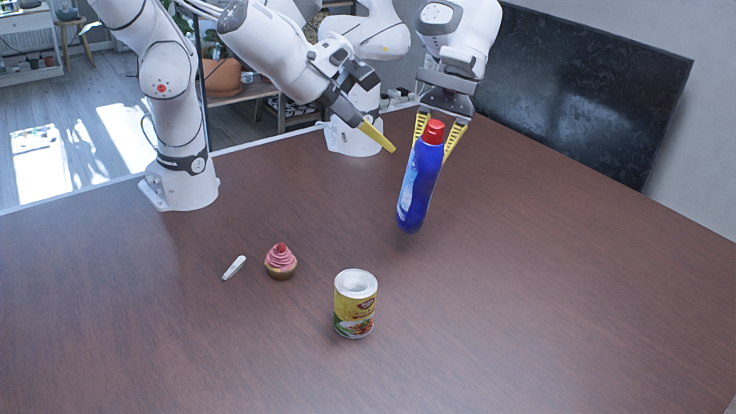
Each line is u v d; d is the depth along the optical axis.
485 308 0.961
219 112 3.586
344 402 0.767
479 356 0.859
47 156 2.918
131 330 0.857
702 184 1.700
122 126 3.316
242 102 3.766
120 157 2.952
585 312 0.964
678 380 0.826
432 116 1.746
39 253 1.009
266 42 0.697
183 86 0.964
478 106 2.271
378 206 1.242
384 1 1.263
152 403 0.738
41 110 3.491
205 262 1.025
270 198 1.243
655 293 1.020
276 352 0.842
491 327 0.919
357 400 0.772
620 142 1.746
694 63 1.600
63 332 0.838
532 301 0.984
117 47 4.650
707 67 1.568
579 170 1.475
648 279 1.059
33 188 2.612
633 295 1.012
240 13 0.679
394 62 2.949
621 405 0.781
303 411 0.749
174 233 1.100
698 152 1.680
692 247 1.171
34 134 3.159
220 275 0.995
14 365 0.768
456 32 0.989
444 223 1.196
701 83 1.601
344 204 1.240
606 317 0.954
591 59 1.741
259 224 1.148
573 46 1.785
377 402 0.771
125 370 0.785
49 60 3.995
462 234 1.163
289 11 0.764
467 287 1.009
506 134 1.659
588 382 0.819
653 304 0.991
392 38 1.265
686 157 1.722
